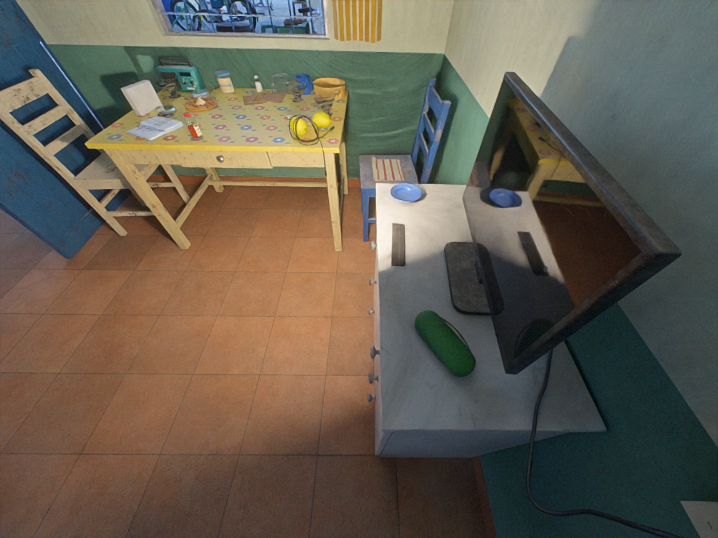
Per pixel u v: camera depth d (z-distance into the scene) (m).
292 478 1.061
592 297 0.305
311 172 2.246
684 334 0.382
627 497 0.460
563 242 0.359
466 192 0.793
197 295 1.601
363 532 0.967
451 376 0.542
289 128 1.312
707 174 0.358
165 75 1.613
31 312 1.506
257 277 1.696
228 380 1.294
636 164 0.453
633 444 0.452
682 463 0.381
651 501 0.422
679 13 0.392
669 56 0.405
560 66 0.636
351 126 1.958
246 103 1.565
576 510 0.390
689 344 0.376
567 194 0.358
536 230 0.423
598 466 0.519
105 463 1.079
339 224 1.664
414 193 0.929
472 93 1.173
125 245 1.851
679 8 0.392
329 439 1.147
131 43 1.588
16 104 1.344
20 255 1.774
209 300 1.580
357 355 1.385
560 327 0.355
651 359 0.425
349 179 2.289
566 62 0.617
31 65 1.552
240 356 1.370
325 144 1.270
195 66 1.613
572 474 0.583
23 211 1.498
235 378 1.300
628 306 0.464
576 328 0.346
